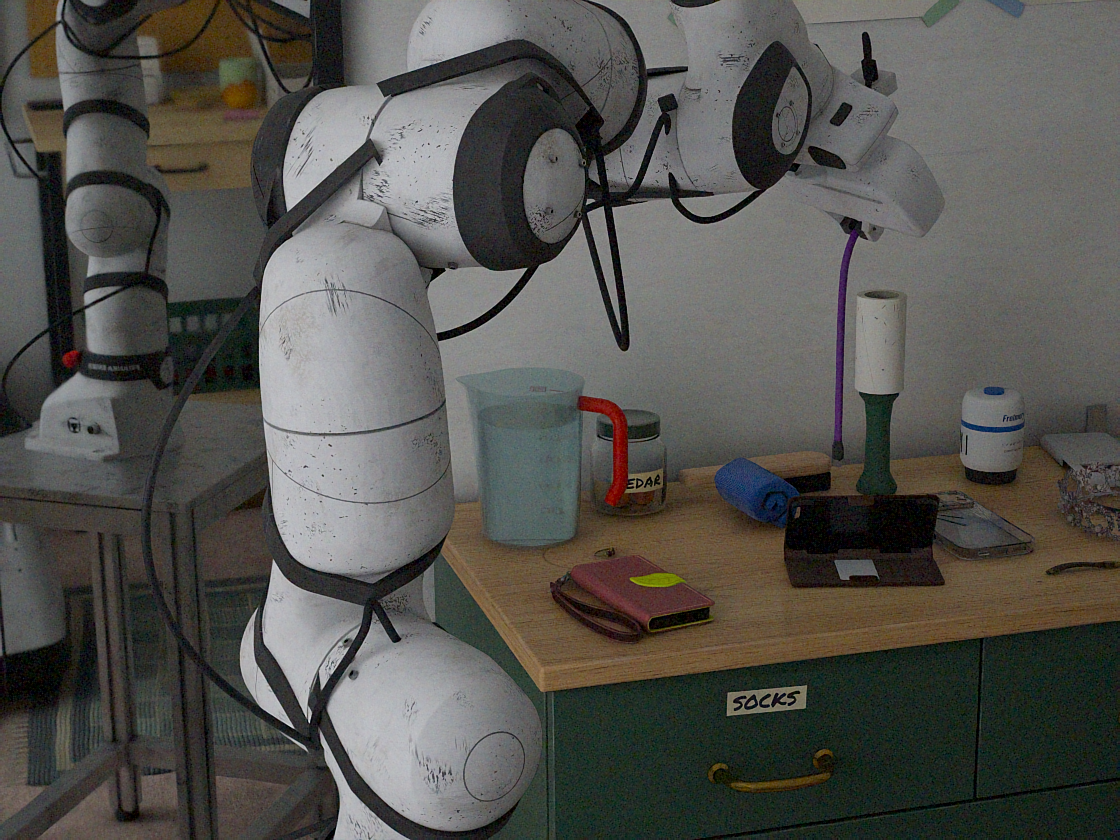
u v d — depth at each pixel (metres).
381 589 1.347
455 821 1.310
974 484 2.376
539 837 2.003
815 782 1.967
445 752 1.288
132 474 2.235
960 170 2.418
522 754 1.313
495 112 1.300
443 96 1.329
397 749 1.298
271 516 1.351
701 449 2.418
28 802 2.294
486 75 1.363
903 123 2.385
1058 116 2.433
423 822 1.315
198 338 2.218
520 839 2.075
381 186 1.318
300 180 1.347
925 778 2.049
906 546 2.149
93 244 2.165
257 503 2.279
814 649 1.968
